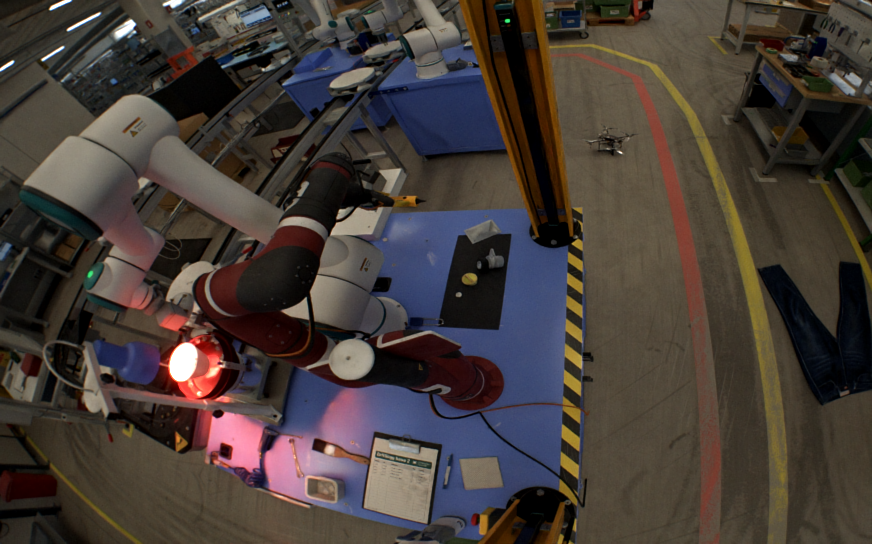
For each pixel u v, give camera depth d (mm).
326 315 807
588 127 2949
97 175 327
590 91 3331
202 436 858
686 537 1152
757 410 1514
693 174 2514
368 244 977
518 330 1102
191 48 3278
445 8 3417
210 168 575
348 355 486
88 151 310
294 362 591
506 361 1042
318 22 2488
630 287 2018
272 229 723
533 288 1189
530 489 792
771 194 2343
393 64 2372
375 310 1009
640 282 2031
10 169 1742
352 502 767
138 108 386
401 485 807
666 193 2421
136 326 2084
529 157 987
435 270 1265
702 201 2353
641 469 1408
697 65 3602
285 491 773
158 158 454
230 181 624
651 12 5005
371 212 1397
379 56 2359
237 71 3777
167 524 1034
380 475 825
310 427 924
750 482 1288
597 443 1511
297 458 853
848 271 1901
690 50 3885
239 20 3406
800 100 1931
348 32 2784
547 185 1043
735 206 2304
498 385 983
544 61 605
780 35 3558
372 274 977
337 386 1014
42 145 2178
